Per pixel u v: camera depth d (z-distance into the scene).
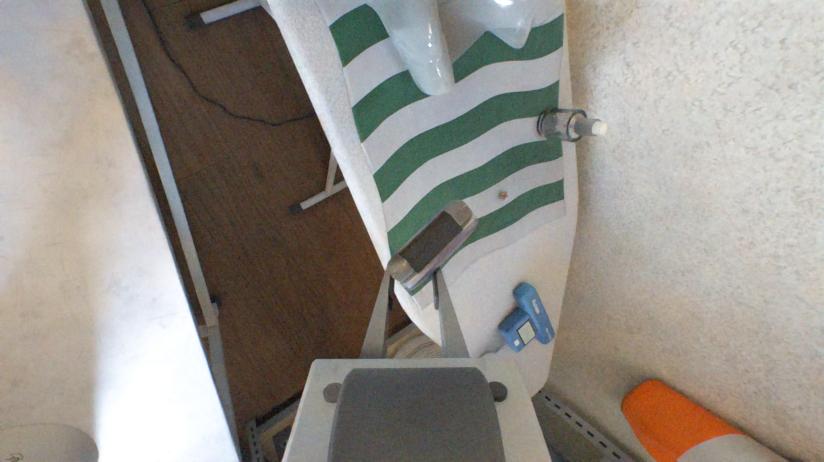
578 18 0.534
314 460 0.088
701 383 0.690
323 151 1.261
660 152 0.533
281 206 1.257
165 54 0.979
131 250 0.477
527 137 0.515
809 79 0.381
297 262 1.354
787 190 0.438
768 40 0.390
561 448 1.433
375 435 0.069
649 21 0.464
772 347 0.548
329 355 1.564
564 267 0.662
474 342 0.613
